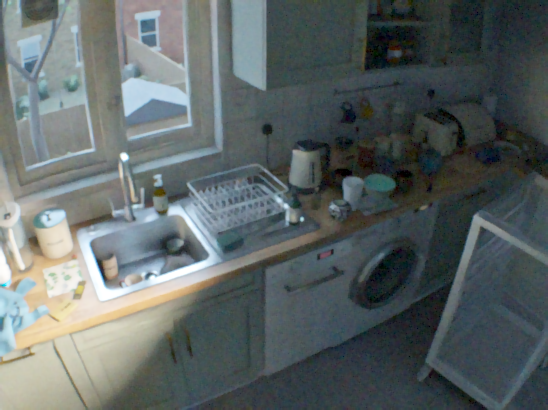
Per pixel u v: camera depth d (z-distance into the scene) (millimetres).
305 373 2357
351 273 2220
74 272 1641
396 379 2305
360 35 1848
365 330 2592
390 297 2465
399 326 2639
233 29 1834
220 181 2225
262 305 1940
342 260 2058
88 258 1715
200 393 2031
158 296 1563
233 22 1816
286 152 2351
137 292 1569
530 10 2504
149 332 1678
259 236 1869
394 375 2329
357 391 2248
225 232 1888
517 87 2863
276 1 1576
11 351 1371
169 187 2090
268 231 1902
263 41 1655
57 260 1699
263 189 2142
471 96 2958
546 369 2243
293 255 1824
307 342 2247
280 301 1970
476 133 2654
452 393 2194
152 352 1749
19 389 1470
